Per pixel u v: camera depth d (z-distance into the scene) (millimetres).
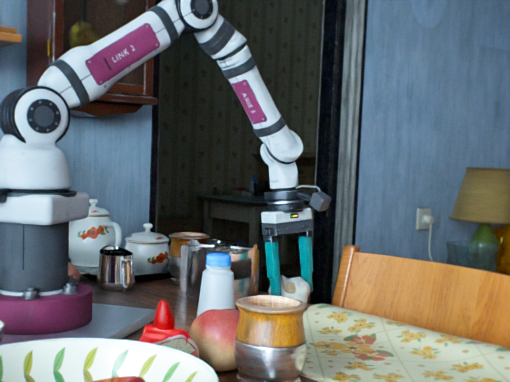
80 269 1518
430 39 2672
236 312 854
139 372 658
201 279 1151
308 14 4696
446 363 906
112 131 1839
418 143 2685
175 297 1278
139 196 1910
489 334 1124
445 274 1213
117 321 1017
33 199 928
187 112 4142
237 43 1112
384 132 2549
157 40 1042
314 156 4503
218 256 1072
